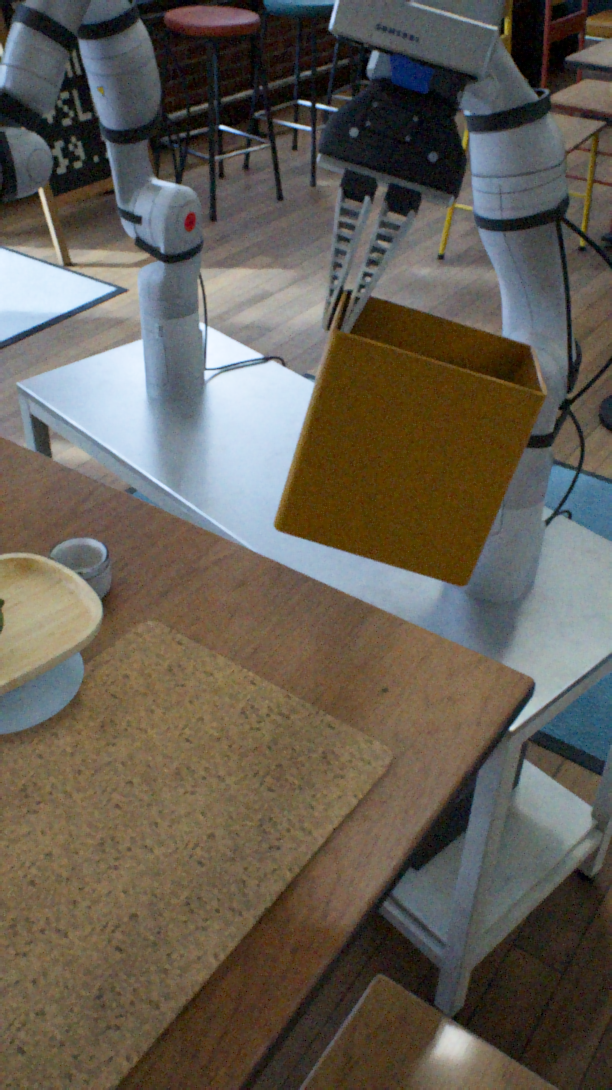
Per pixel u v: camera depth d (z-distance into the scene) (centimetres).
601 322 339.8
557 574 131.7
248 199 426.5
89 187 366.8
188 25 373.3
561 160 99.8
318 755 88.5
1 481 121.4
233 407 163.7
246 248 383.3
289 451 153.6
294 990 71.9
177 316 156.2
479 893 128.4
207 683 95.1
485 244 106.5
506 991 152.0
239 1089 67.2
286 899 77.6
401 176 63.9
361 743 89.7
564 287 104.3
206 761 87.6
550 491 257.3
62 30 118.2
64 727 90.3
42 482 121.5
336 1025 147.1
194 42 470.9
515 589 126.2
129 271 362.6
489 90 68.5
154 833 81.6
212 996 71.4
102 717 91.3
